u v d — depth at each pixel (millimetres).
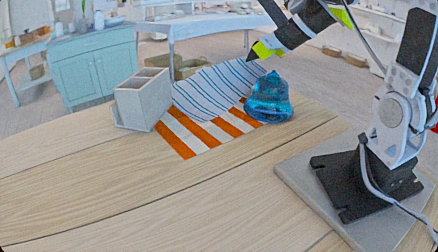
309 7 305
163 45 3795
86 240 208
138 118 386
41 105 1976
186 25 1833
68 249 190
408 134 186
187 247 219
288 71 2672
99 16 1406
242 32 4875
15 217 206
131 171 319
